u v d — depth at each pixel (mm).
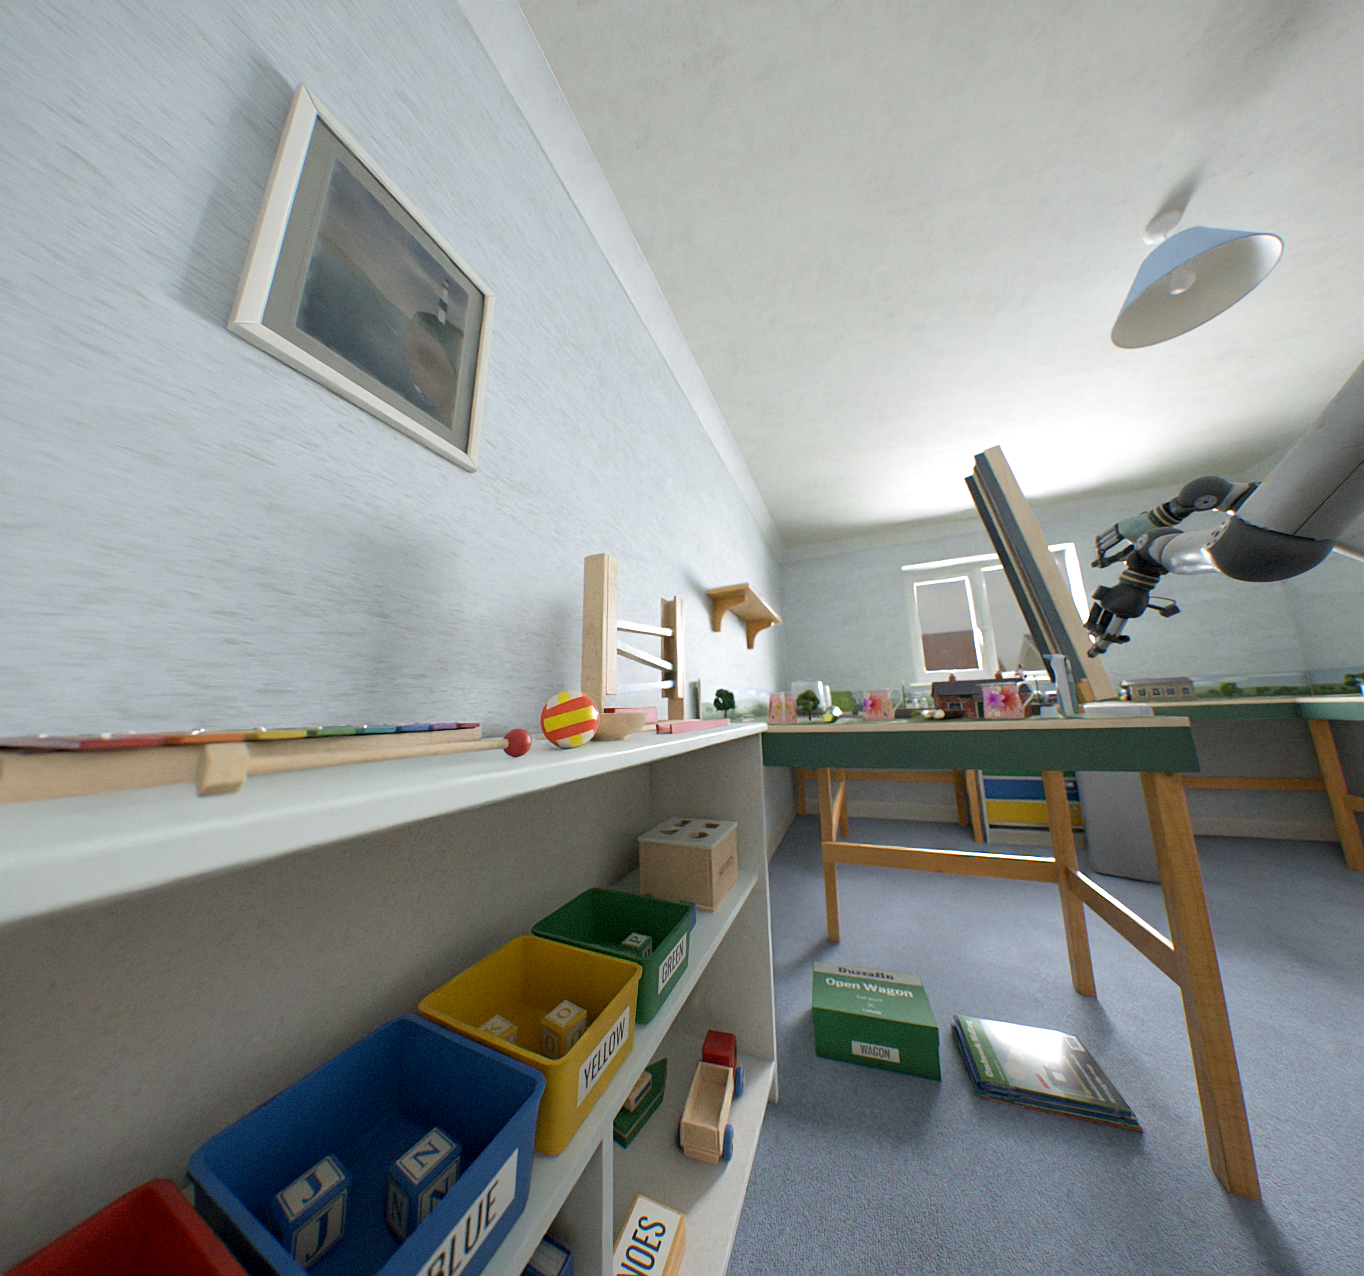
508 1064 338
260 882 374
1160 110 906
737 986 928
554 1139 335
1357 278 1280
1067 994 1135
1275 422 2003
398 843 495
